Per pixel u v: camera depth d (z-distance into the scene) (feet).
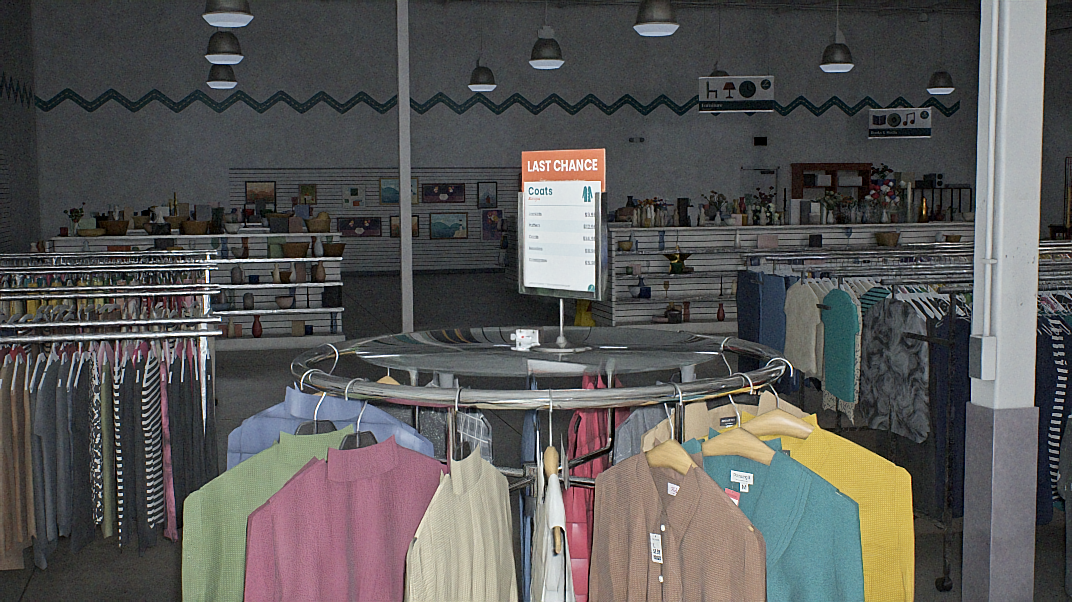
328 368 42.771
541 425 32.399
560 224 7.957
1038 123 11.473
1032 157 11.490
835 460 7.735
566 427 32.109
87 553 21.398
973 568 12.014
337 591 6.994
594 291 7.775
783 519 7.012
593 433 9.301
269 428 8.830
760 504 7.100
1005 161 11.430
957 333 18.890
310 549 6.848
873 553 7.763
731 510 6.440
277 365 43.577
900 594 7.699
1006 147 11.419
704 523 6.643
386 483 7.265
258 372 41.977
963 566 12.175
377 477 7.219
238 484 7.280
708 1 89.900
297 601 6.817
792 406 9.202
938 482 19.432
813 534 6.927
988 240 11.559
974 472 11.950
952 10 94.434
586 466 9.090
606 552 7.483
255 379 40.464
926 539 21.856
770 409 9.074
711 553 6.575
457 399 6.709
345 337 51.446
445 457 8.875
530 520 9.045
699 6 89.784
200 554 7.174
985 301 11.619
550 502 6.291
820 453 7.744
